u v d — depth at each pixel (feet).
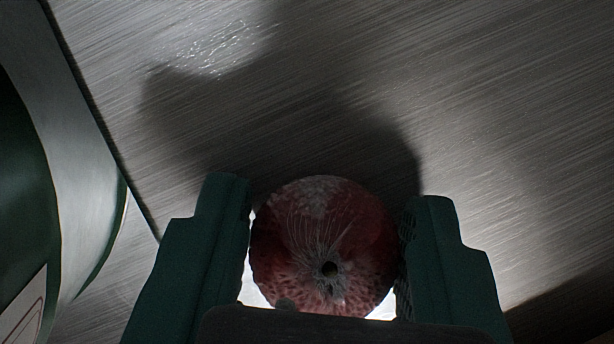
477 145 0.567
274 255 0.471
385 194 0.577
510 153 0.569
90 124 1.273
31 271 0.931
